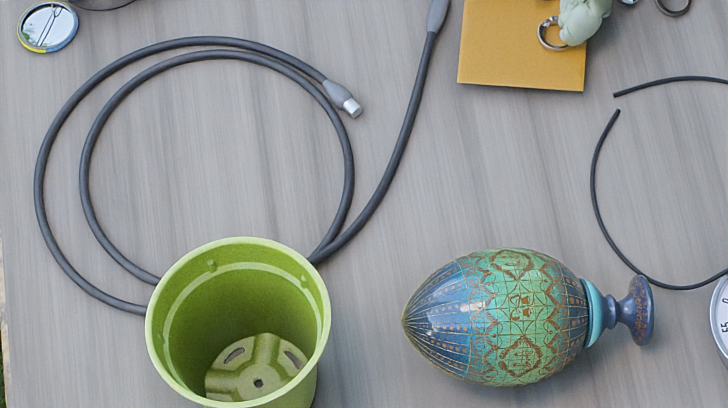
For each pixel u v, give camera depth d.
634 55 1.084
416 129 1.079
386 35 1.108
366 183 1.068
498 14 1.094
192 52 1.111
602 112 1.070
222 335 1.022
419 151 1.073
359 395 1.015
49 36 1.134
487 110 1.079
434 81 1.091
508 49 1.083
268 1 1.127
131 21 1.132
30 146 1.103
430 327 0.959
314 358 0.933
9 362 1.047
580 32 1.060
